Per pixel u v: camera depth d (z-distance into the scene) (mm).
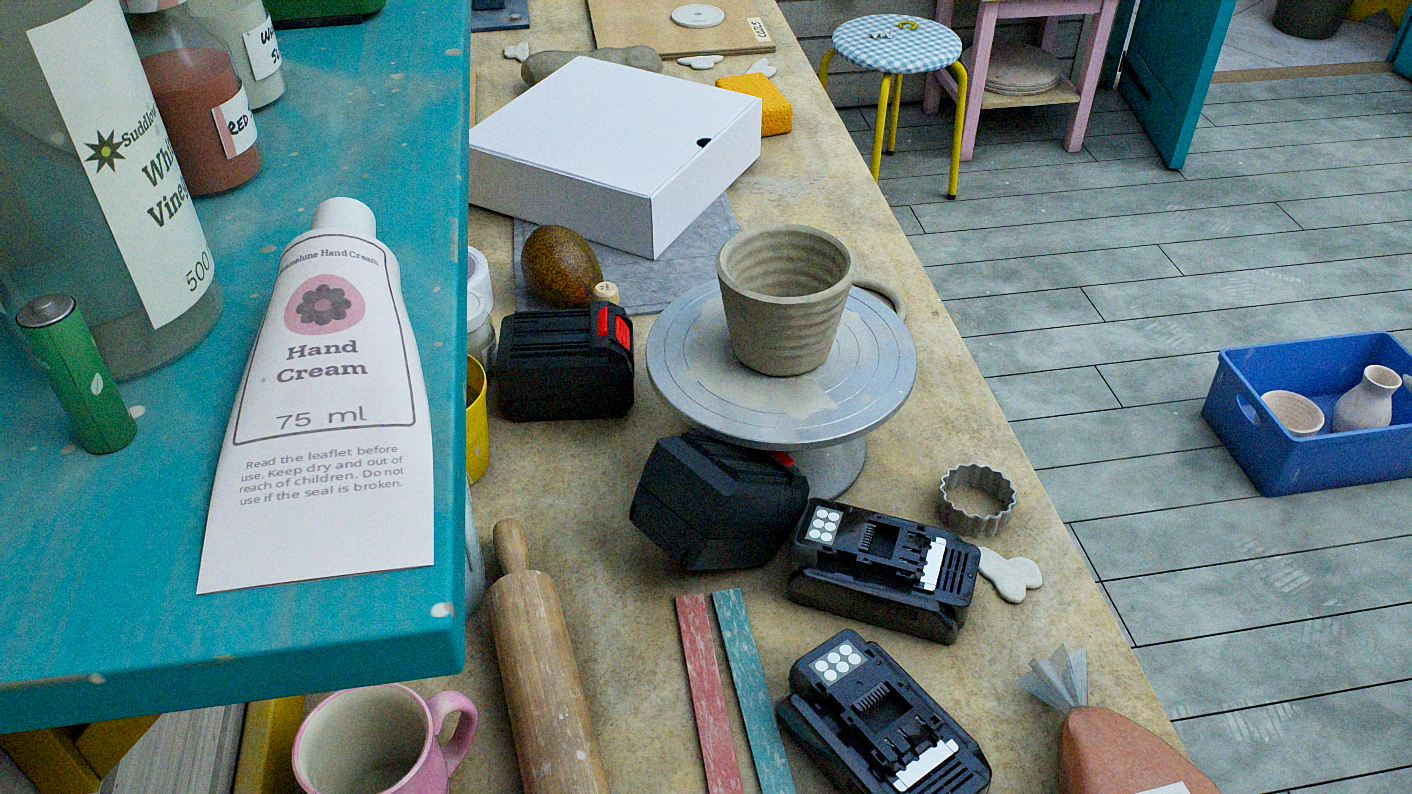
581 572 829
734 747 717
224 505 284
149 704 262
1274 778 1630
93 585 270
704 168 1179
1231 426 2149
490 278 1125
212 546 276
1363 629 1839
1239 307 2545
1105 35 2873
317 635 259
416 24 540
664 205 1120
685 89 1274
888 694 693
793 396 812
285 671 262
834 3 3078
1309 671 1776
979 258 2696
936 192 2938
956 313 2524
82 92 277
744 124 1239
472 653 773
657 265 1135
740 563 800
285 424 296
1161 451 2174
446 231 395
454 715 734
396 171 428
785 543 851
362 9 535
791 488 800
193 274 330
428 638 263
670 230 1152
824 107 1420
